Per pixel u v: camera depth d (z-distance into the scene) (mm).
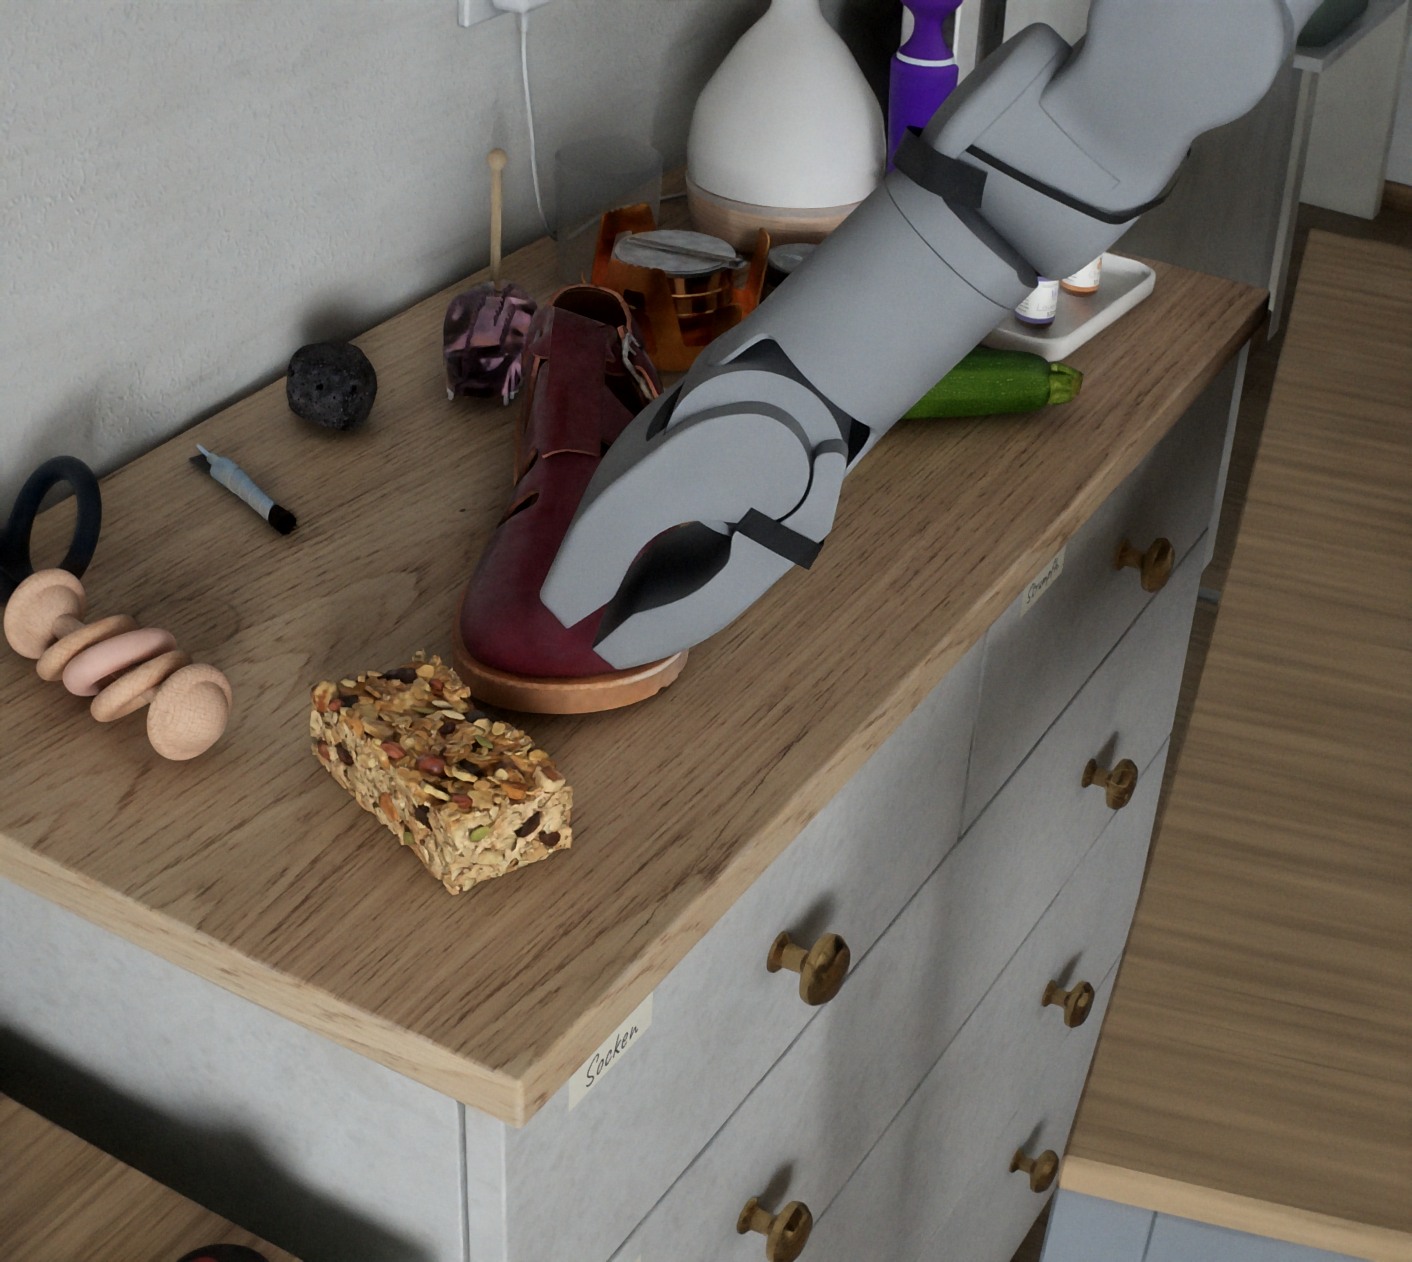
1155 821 2365
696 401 770
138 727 929
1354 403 1232
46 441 1108
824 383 756
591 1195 875
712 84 1404
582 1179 861
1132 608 1381
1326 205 4133
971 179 719
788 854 955
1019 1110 1547
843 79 1381
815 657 1001
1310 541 1083
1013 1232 1678
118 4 1052
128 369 1149
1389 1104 729
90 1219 813
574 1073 821
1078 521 1159
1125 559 1305
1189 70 675
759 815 894
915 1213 1369
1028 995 1453
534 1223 832
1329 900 829
